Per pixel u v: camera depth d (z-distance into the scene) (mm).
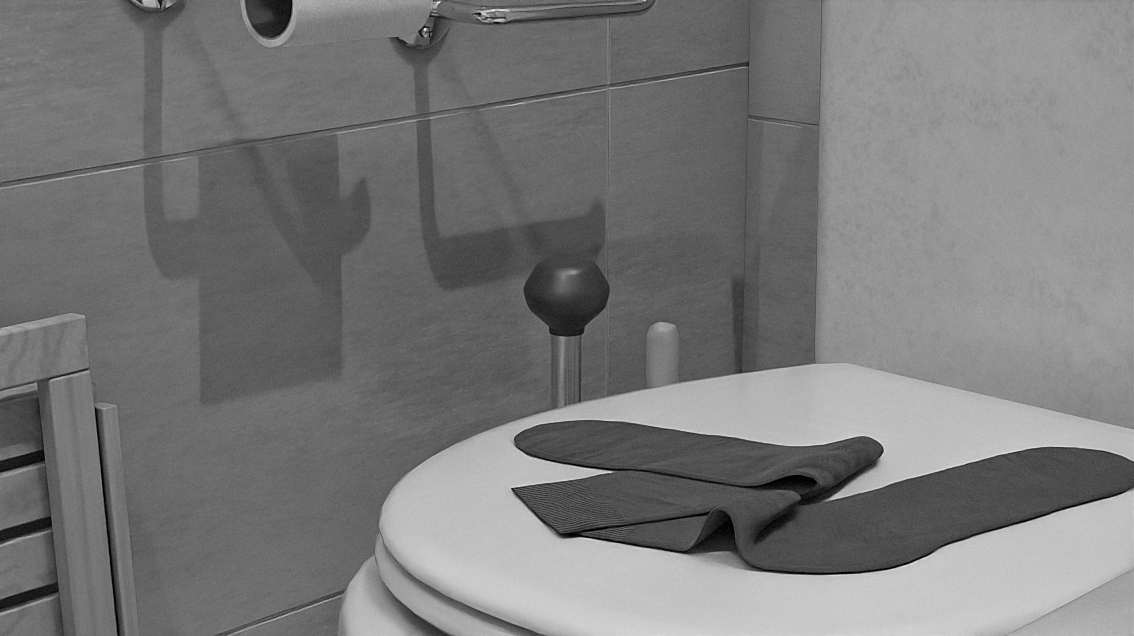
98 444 1189
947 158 1284
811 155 1593
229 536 1334
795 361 1639
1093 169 1218
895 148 1309
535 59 1454
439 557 991
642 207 1560
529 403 1510
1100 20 1197
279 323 1333
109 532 1197
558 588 950
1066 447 1124
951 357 1310
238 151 1286
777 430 1160
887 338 1340
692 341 1628
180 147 1255
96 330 1235
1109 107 1203
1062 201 1236
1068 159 1228
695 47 1571
